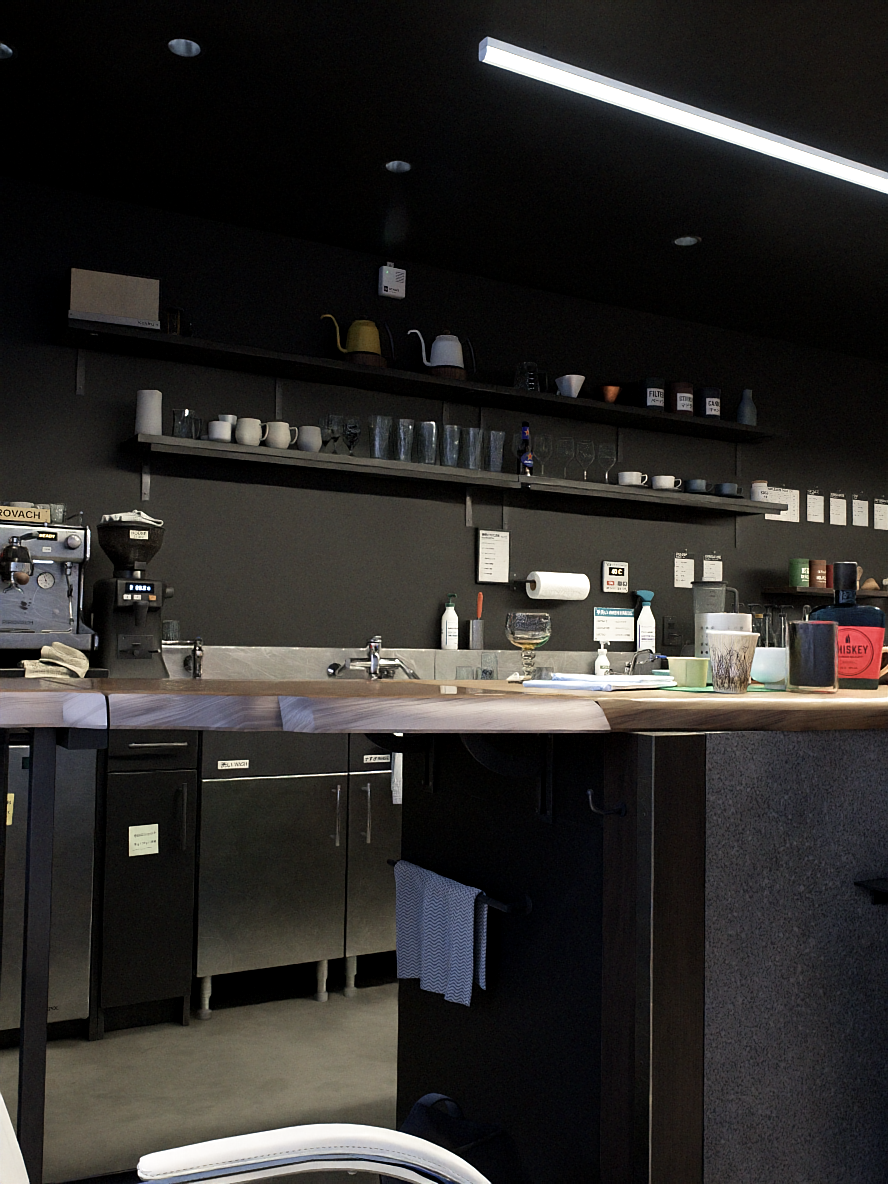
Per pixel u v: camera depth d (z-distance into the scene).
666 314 4.507
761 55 2.531
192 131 2.959
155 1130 2.259
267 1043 2.759
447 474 3.750
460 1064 1.831
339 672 3.626
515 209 3.450
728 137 1.972
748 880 1.501
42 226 3.315
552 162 3.110
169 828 2.849
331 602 3.747
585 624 4.278
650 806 1.416
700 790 1.458
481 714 1.416
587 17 2.391
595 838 1.538
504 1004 1.723
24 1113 1.436
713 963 1.465
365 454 3.829
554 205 3.413
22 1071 1.437
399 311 3.913
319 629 3.722
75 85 2.724
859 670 1.963
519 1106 1.676
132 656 3.044
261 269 3.659
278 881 2.992
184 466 3.509
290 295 3.708
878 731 1.640
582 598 4.139
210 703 1.384
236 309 3.611
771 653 1.822
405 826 2.032
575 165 3.127
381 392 3.867
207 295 3.564
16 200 3.280
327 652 3.658
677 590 4.517
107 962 2.761
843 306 4.362
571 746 1.595
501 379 4.120
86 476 3.356
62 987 2.706
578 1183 1.543
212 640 3.536
